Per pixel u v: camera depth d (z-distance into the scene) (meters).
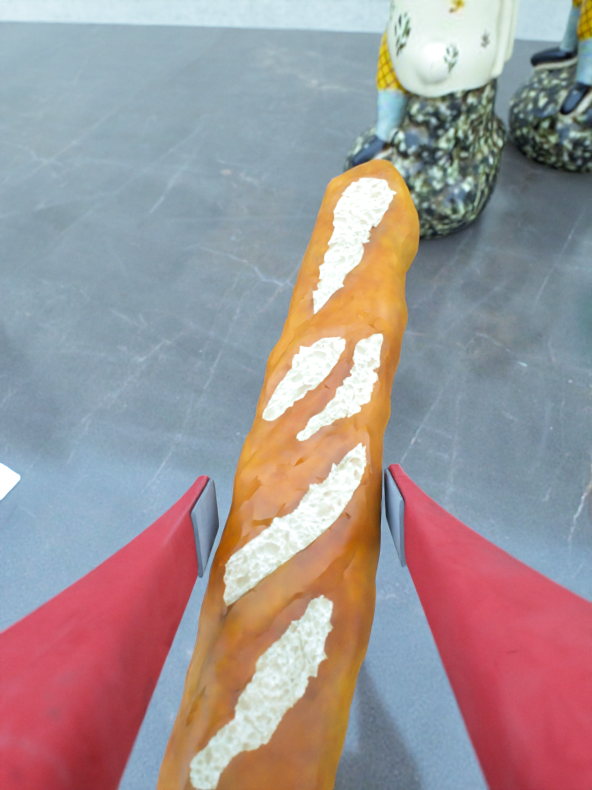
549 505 0.251
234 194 0.407
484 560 0.085
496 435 0.274
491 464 0.265
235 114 0.477
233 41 0.568
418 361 0.304
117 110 0.494
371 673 0.214
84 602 0.080
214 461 0.274
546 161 0.399
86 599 0.081
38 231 0.394
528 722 0.054
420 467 0.266
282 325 0.326
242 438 0.281
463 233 0.366
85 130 0.476
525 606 0.071
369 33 0.561
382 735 0.202
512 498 0.254
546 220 0.370
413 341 0.313
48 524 0.259
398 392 0.293
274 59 0.537
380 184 0.177
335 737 0.106
